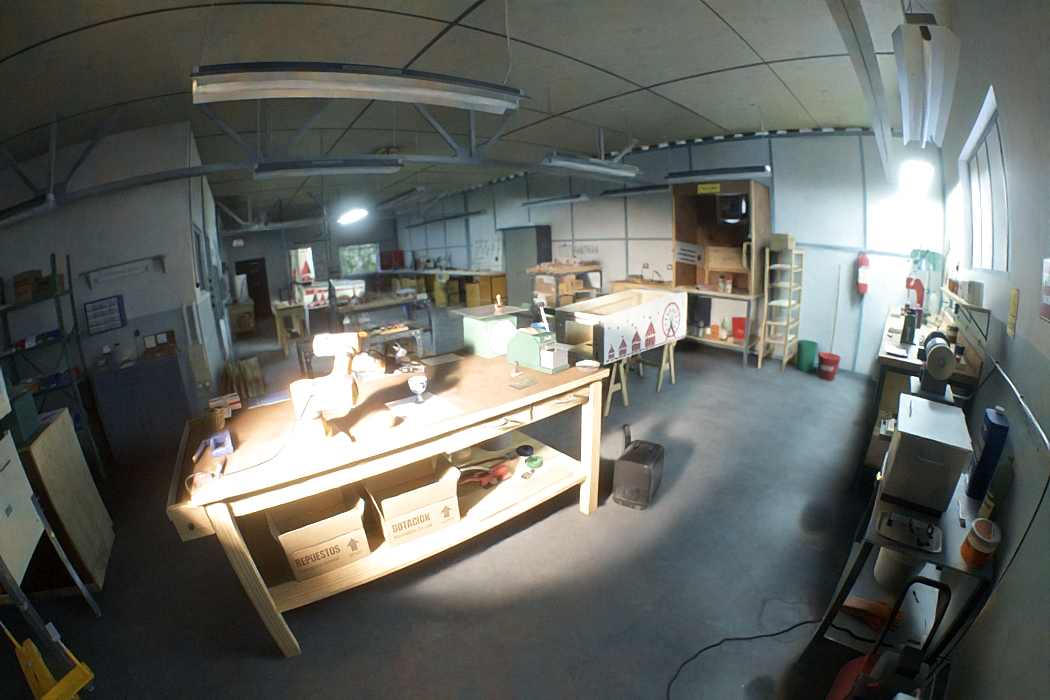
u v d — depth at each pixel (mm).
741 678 1008
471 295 8964
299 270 7367
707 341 4735
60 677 529
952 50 453
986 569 463
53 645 520
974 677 252
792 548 1601
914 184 2162
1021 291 658
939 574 886
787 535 1701
